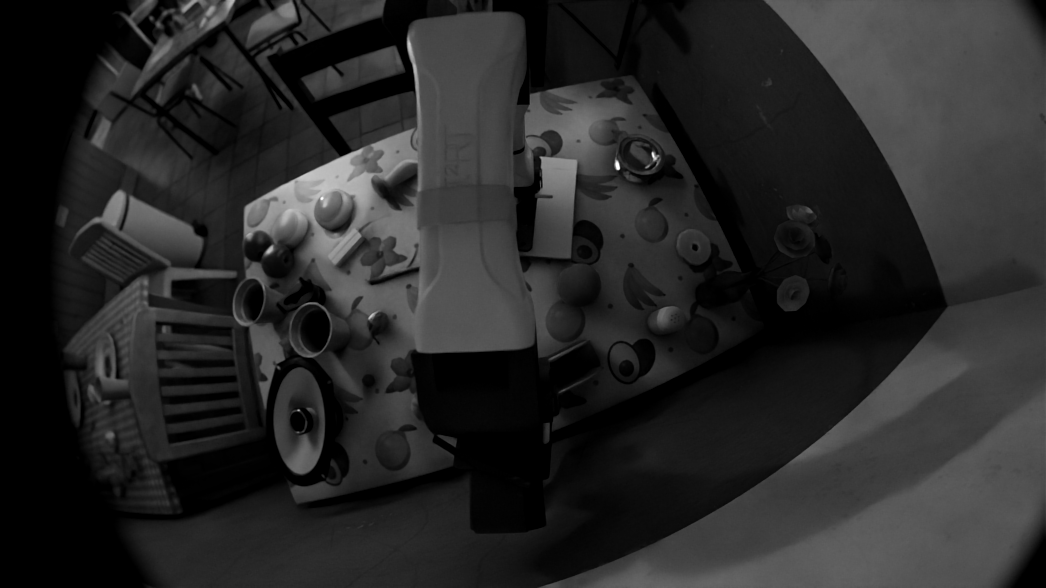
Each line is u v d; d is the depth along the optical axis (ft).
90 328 1.106
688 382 1.901
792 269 1.776
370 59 5.050
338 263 1.712
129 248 1.772
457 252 0.478
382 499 1.386
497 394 0.518
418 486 1.512
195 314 1.823
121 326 1.265
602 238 1.977
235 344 2.218
